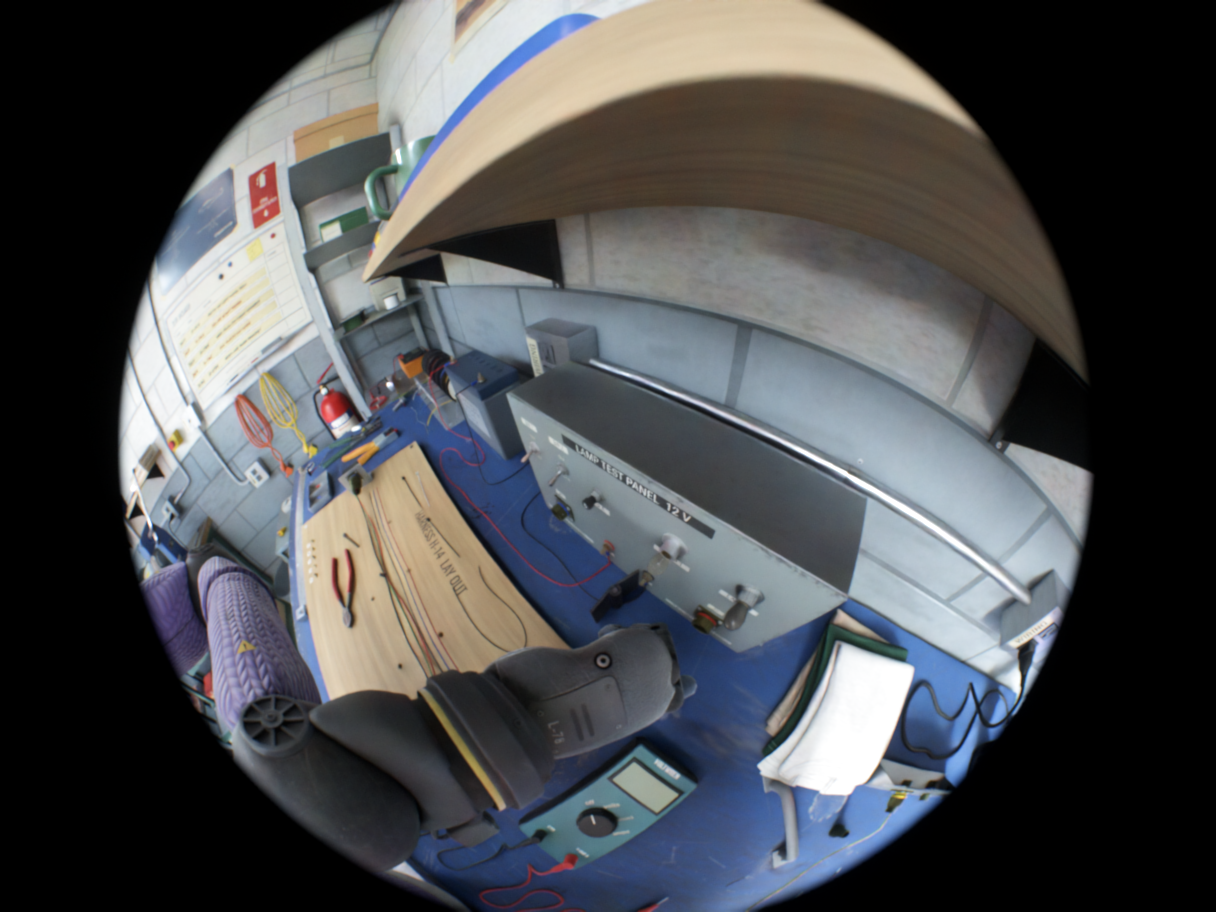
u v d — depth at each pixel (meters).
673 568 0.237
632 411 0.248
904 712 0.108
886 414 0.165
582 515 0.330
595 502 0.252
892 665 0.151
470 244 0.246
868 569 0.235
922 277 0.092
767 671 0.226
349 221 0.484
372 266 0.250
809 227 0.137
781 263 0.171
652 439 0.220
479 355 0.510
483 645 0.261
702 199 0.135
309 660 0.197
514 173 0.054
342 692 0.172
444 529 0.384
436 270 0.602
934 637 0.158
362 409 0.711
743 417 0.266
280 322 0.576
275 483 0.753
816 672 0.194
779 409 0.247
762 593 0.162
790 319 0.193
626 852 0.077
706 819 0.102
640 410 0.249
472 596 0.307
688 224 0.202
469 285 0.564
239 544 0.568
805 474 0.179
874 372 0.160
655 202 0.170
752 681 0.221
